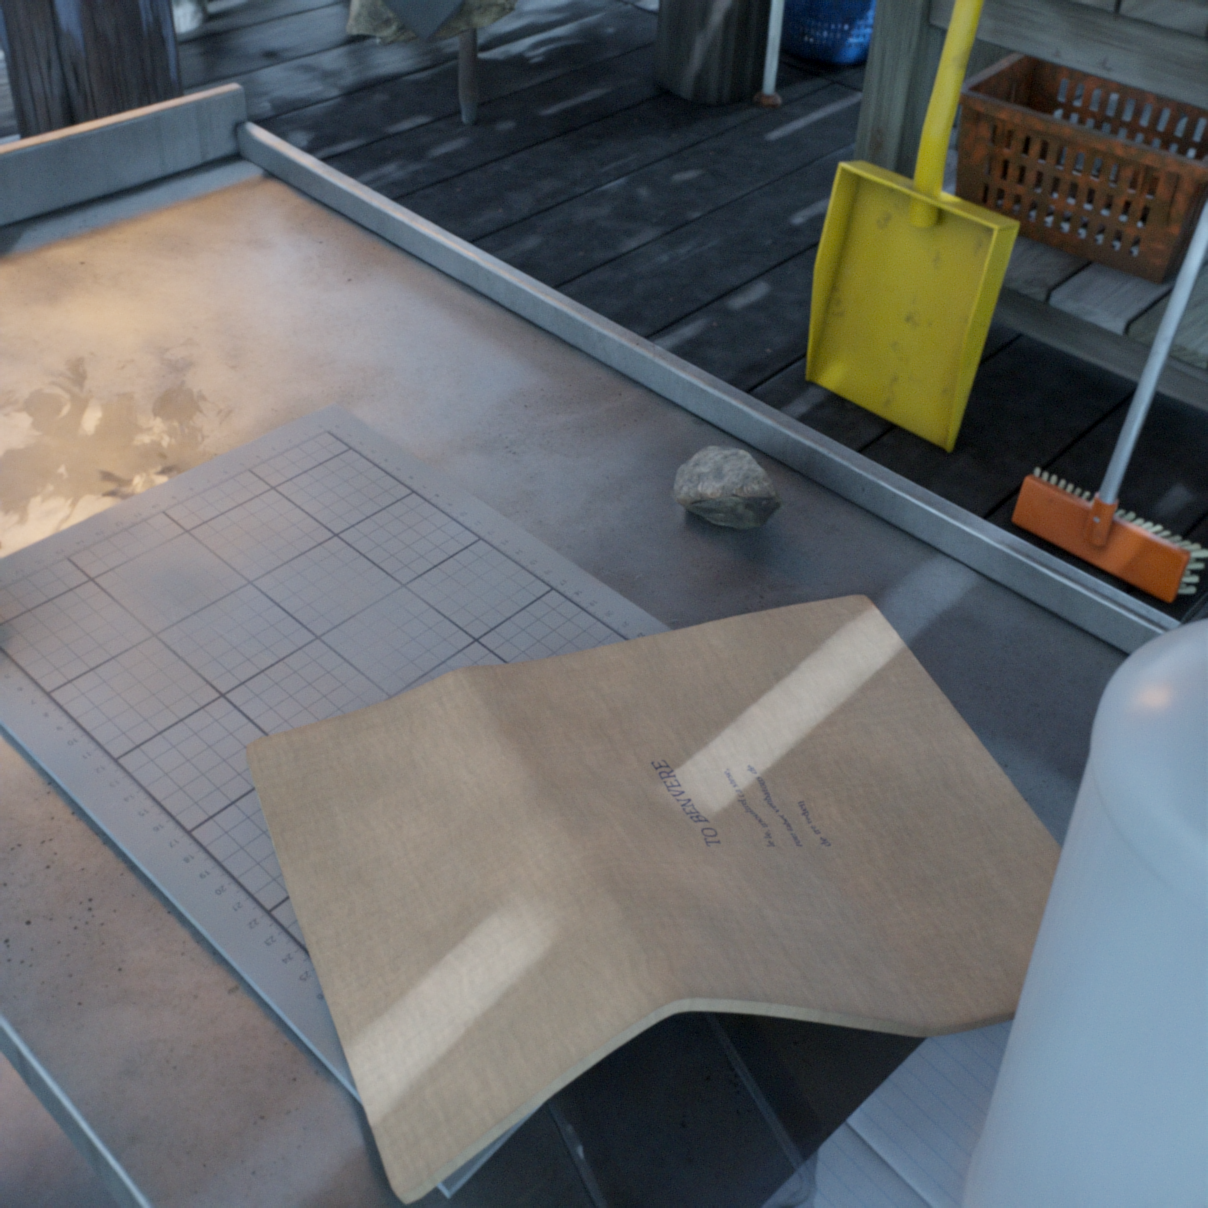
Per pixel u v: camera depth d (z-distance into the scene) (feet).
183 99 3.191
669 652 2.049
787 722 1.953
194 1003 1.600
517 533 2.273
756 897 1.639
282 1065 1.547
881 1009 1.557
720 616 2.165
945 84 7.163
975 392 8.318
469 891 1.627
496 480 2.404
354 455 2.412
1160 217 7.734
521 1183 1.461
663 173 10.448
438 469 2.418
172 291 2.825
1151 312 7.651
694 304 8.952
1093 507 6.923
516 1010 1.450
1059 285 7.905
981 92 8.302
